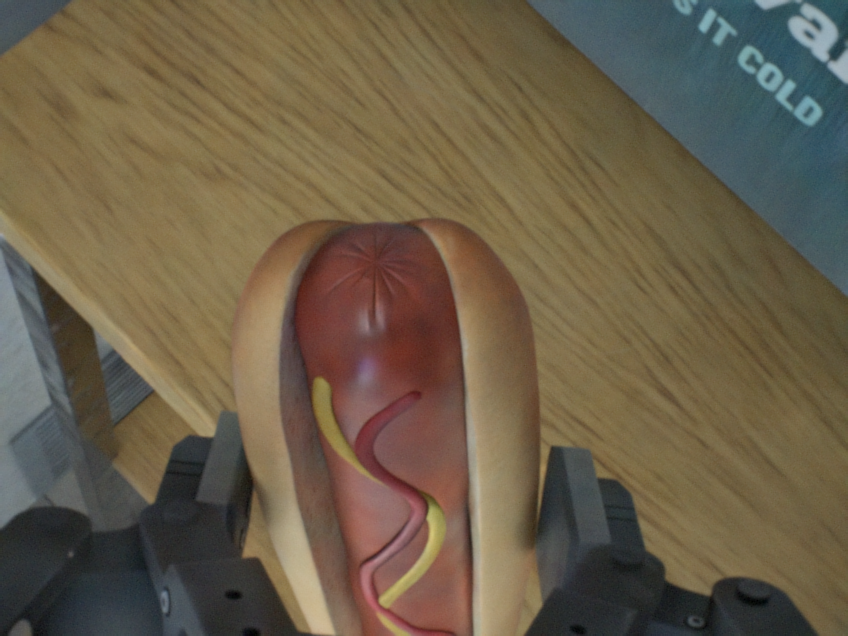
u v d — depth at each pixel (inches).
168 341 21.77
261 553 41.53
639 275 23.02
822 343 23.05
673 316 22.88
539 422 9.69
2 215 22.08
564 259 22.94
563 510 9.96
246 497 10.33
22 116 22.54
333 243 8.45
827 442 22.57
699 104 22.49
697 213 23.46
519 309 8.68
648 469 22.09
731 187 23.40
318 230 8.53
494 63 23.81
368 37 23.67
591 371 22.44
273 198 22.65
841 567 22.01
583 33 23.46
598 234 23.14
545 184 23.28
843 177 21.16
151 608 9.10
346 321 8.22
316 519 10.37
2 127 22.45
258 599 8.09
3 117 22.50
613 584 9.03
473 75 23.70
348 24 23.70
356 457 9.12
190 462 10.30
